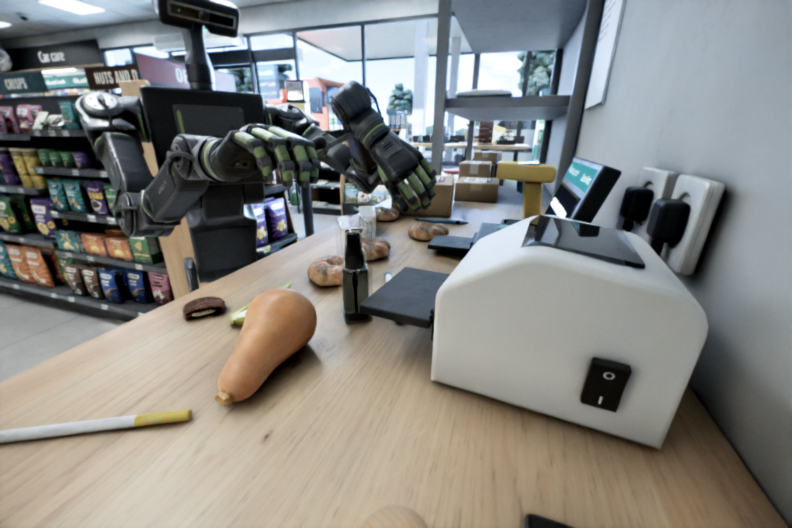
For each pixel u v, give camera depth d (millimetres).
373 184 912
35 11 5232
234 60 5319
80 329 2082
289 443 240
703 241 297
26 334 2025
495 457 231
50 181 2016
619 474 220
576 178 511
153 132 820
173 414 254
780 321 218
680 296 196
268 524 190
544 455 233
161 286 2030
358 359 332
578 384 239
